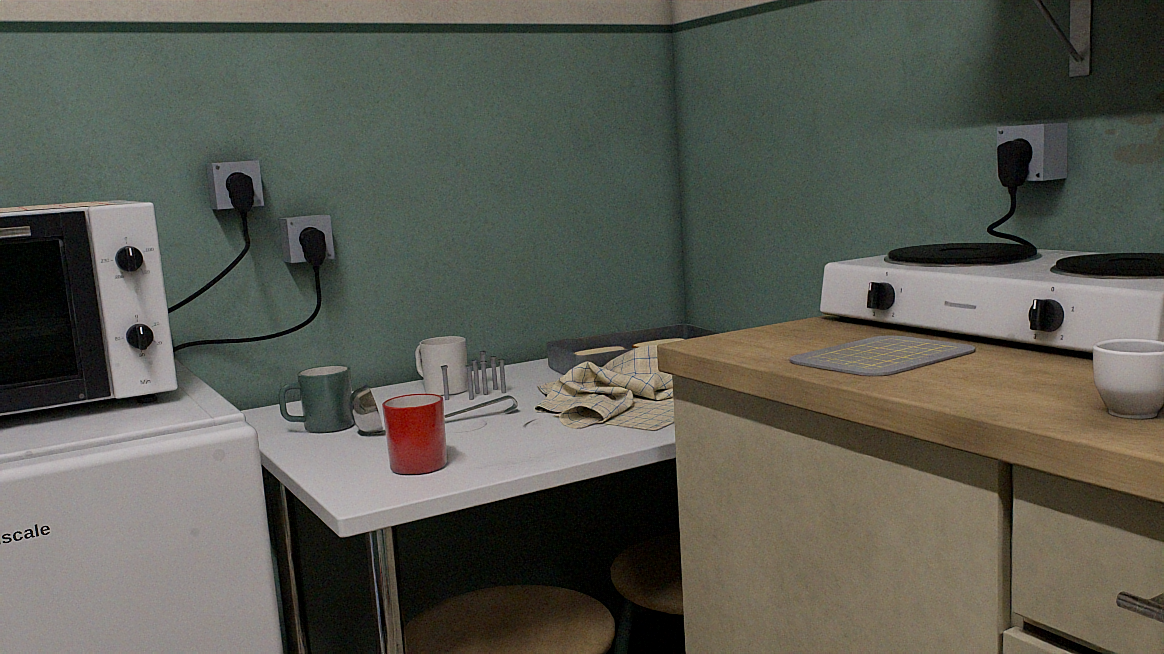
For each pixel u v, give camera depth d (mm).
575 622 1567
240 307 1803
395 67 1891
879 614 1051
